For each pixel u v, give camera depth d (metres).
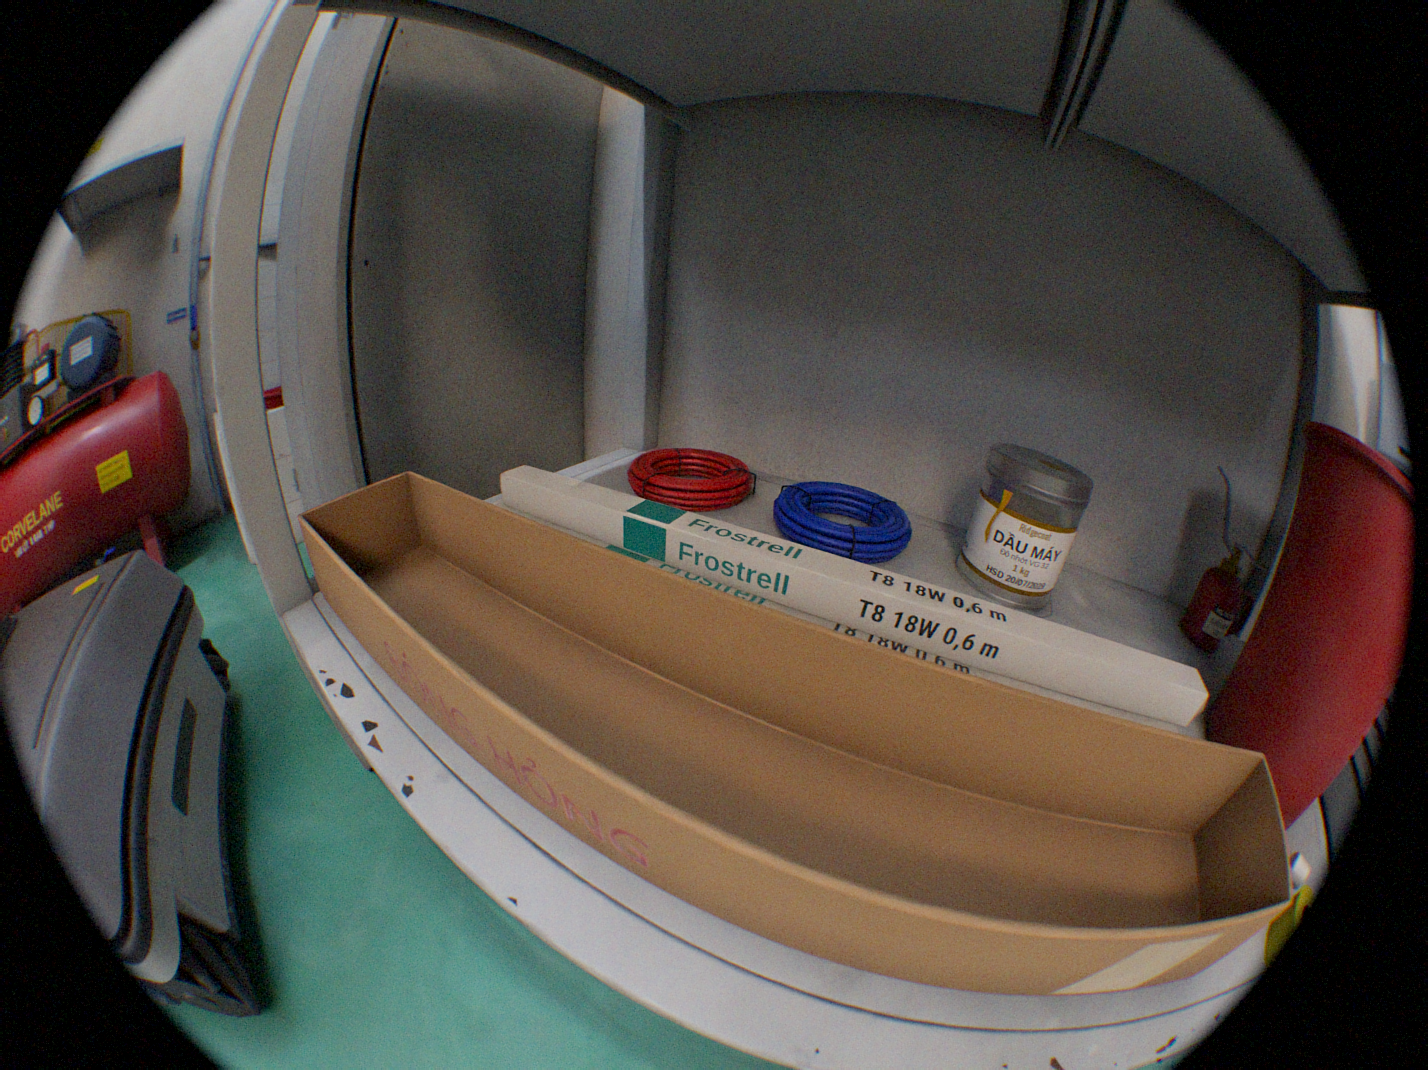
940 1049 0.063
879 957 0.095
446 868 0.284
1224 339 0.212
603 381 0.689
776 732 0.219
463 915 0.247
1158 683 0.161
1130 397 0.324
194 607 0.285
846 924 0.093
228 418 0.181
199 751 0.201
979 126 0.287
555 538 0.252
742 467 0.522
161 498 0.470
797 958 0.114
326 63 0.228
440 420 0.498
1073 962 0.056
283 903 0.178
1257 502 0.234
